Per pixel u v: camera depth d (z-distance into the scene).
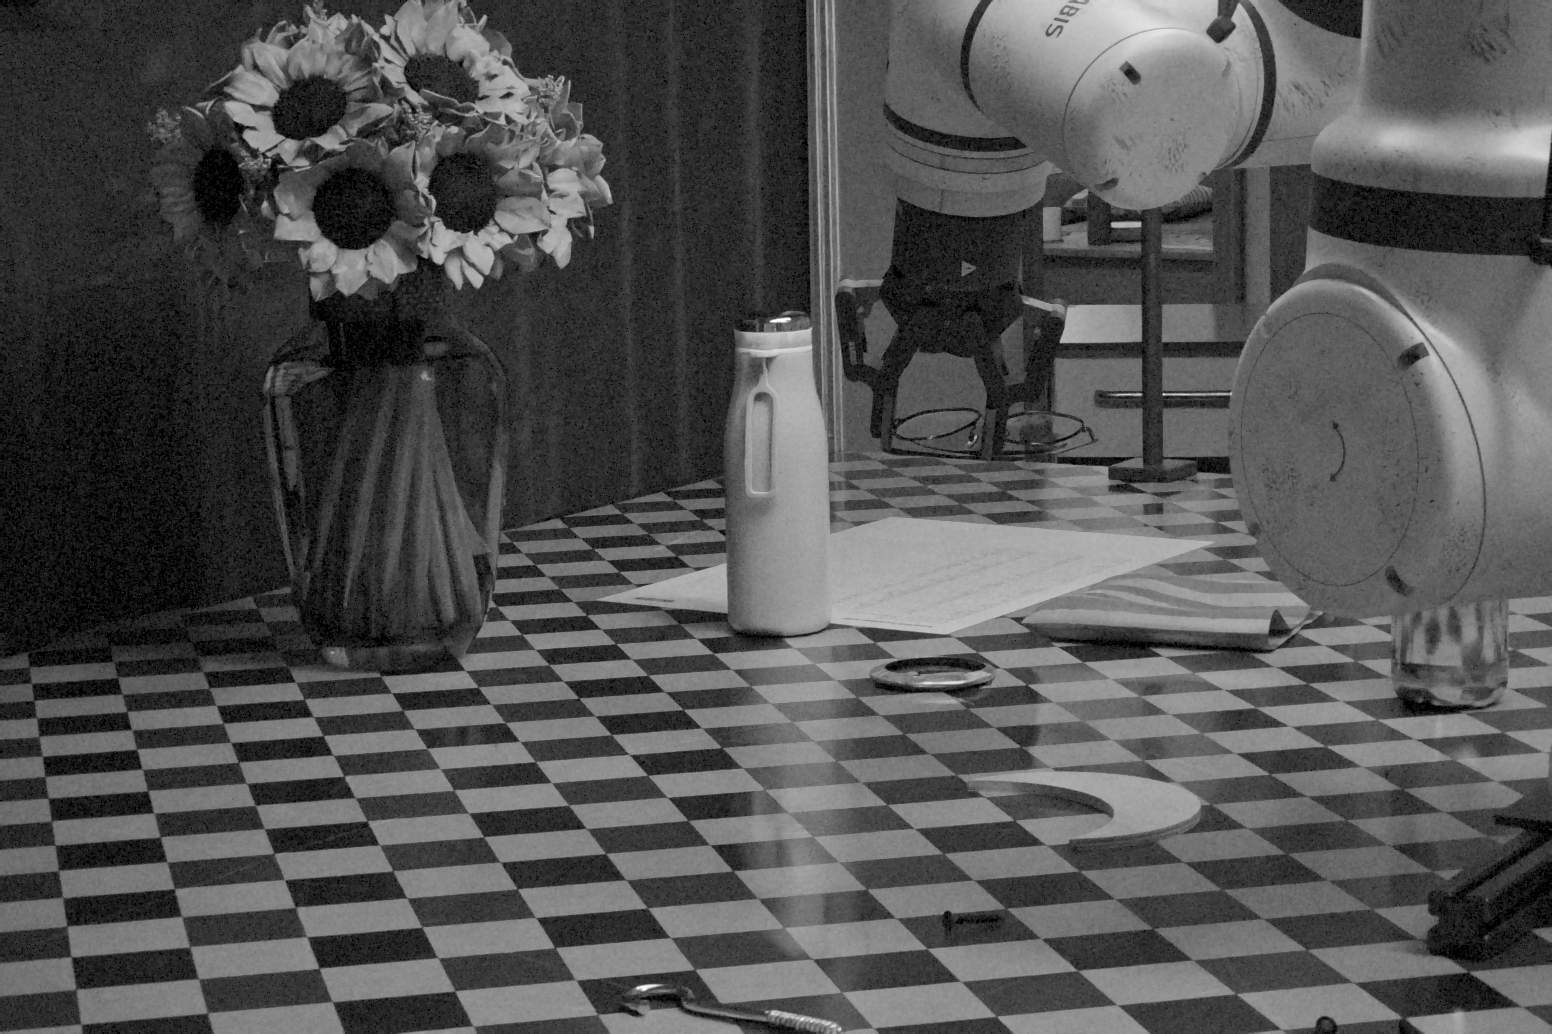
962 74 1.921
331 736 2.157
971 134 1.966
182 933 1.726
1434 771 2.001
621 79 3.036
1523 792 1.947
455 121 2.237
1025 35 1.871
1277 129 1.904
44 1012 1.601
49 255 2.459
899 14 1.965
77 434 2.500
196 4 2.573
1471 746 2.060
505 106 2.266
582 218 2.358
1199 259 10.264
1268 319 1.641
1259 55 1.883
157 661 2.402
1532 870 1.673
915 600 2.560
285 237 2.215
